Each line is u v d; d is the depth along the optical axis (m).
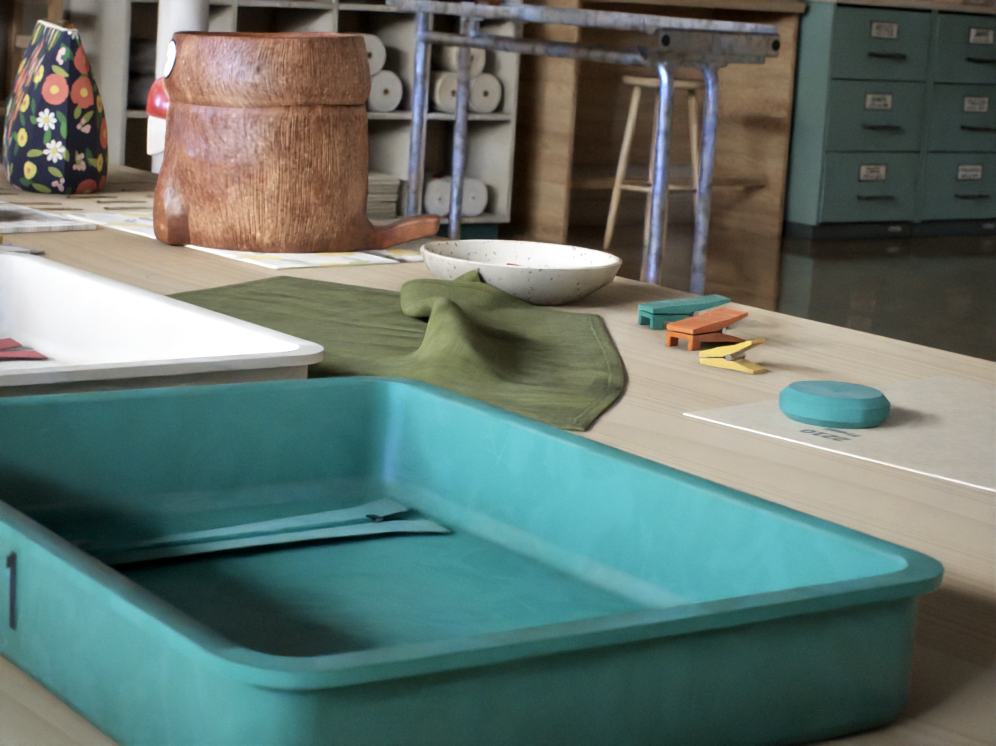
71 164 1.743
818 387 1.021
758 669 0.557
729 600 0.548
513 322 1.236
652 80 7.996
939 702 0.619
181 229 1.477
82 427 0.745
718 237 8.797
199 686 0.499
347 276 1.390
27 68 1.830
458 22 8.315
